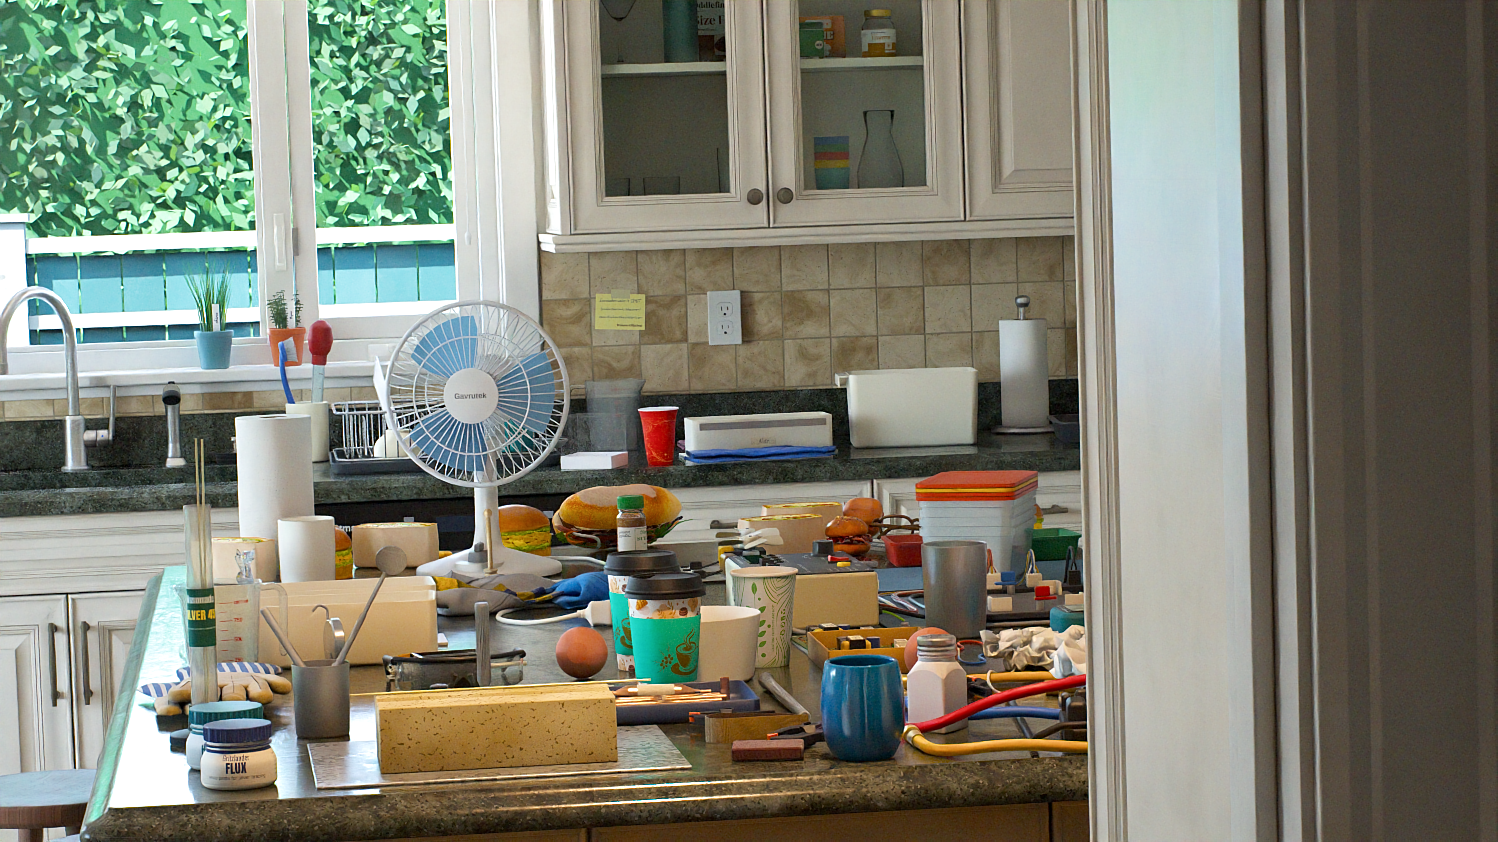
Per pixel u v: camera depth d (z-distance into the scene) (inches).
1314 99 62.35
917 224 288.66
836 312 302.34
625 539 207.20
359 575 207.37
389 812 132.91
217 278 296.35
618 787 134.61
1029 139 290.07
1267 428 64.57
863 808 134.99
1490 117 62.25
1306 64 62.36
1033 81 289.80
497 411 204.97
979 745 136.72
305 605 168.19
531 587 192.97
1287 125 62.80
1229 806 82.03
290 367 295.40
